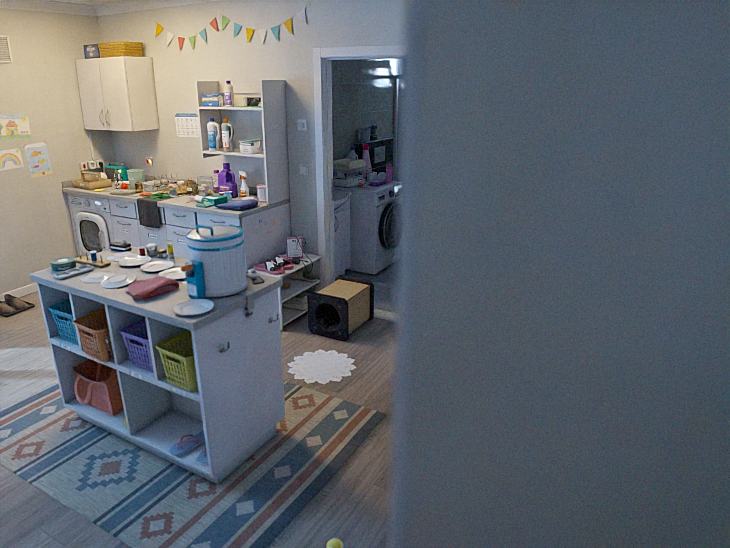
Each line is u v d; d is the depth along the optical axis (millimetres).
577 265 471
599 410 499
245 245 4120
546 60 434
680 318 441
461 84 474
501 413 552
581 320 483
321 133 4175
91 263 2854
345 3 3777
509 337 523
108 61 4671
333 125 5346
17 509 2379
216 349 2366
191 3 4428
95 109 4941
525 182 472
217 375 2399
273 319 2708
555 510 554
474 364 551
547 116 447
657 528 504
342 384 3451
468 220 509
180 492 2511
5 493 2473
